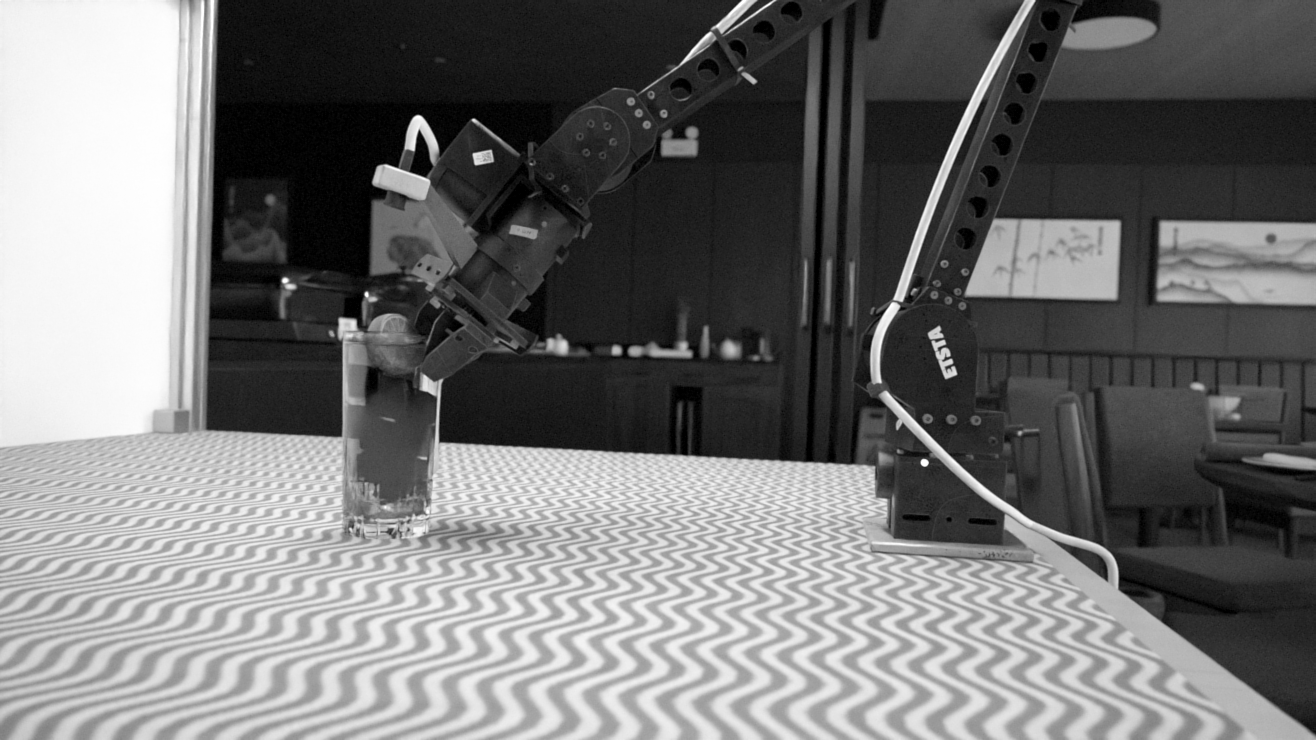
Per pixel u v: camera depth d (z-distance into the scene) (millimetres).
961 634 527
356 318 3130
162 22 1501
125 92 1428
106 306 1408
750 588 616
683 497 1016
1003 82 785
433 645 472
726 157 7266
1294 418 6557
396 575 616
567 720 381
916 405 755
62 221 1320
